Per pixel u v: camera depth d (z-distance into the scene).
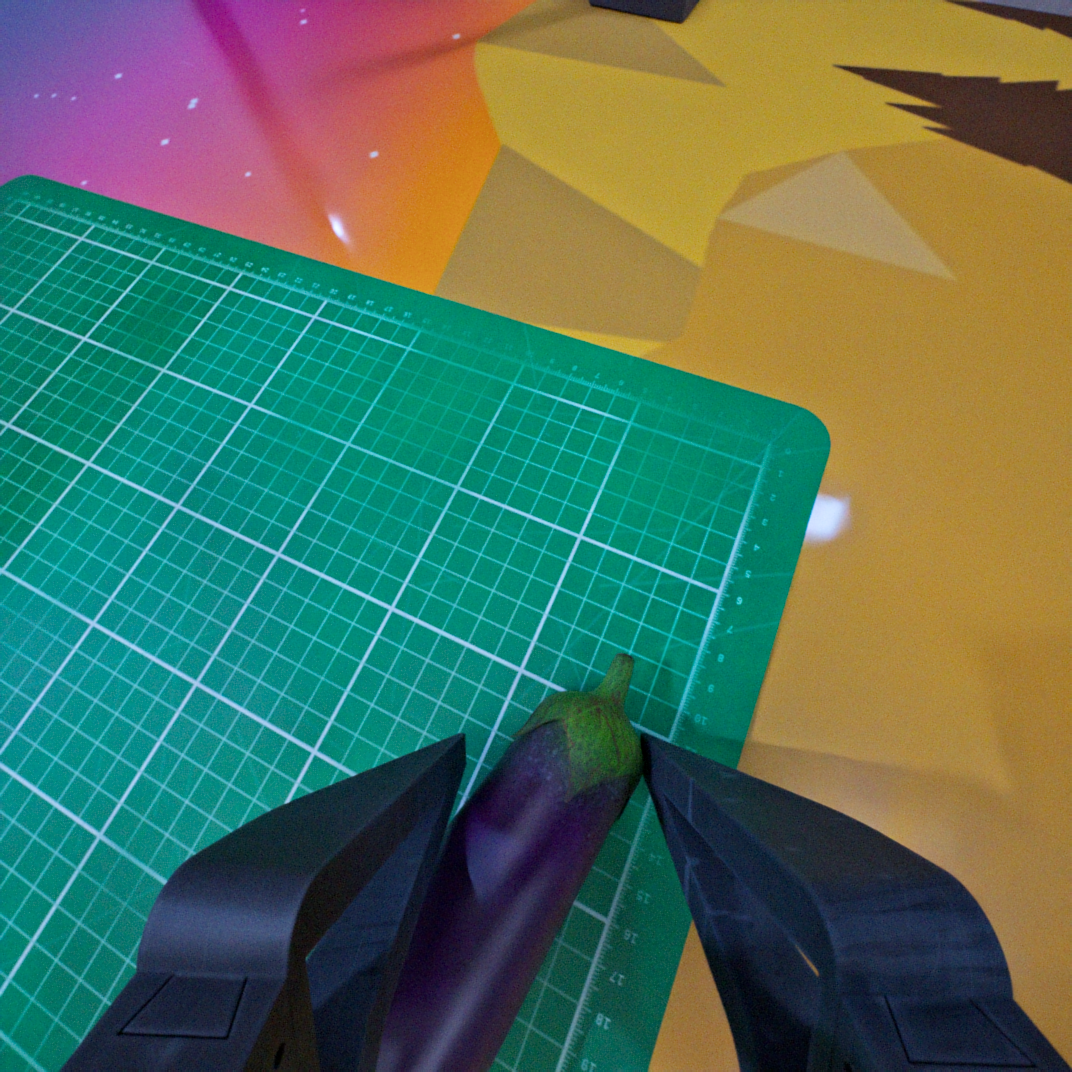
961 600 0.151
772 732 0.143
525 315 0.205
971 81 0.230
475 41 0.277
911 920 0.056
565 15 0.278
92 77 0.300
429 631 0.160
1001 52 0.235
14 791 0.154
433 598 0.164
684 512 0.166
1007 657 0.145
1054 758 0.135
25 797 0.153
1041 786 0.133
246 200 0.247
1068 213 0.199
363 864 0.075
